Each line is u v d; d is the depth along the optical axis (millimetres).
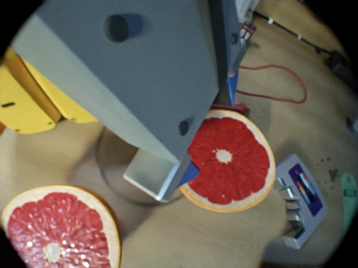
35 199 120
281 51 353
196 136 178
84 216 124
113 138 211
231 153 172
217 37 65
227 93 128
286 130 272
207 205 153
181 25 52
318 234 219
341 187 258
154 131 57
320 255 208
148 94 50
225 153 172
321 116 306
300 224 203
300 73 340
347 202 250
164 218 191
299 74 337
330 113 317
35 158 184
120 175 197
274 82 308
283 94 302
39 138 192
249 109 252
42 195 121
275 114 279
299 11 339
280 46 360
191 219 196
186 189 158
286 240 200
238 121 186
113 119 59
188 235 189
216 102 146
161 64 51
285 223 216
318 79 350
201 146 174
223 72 84
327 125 302
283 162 223
